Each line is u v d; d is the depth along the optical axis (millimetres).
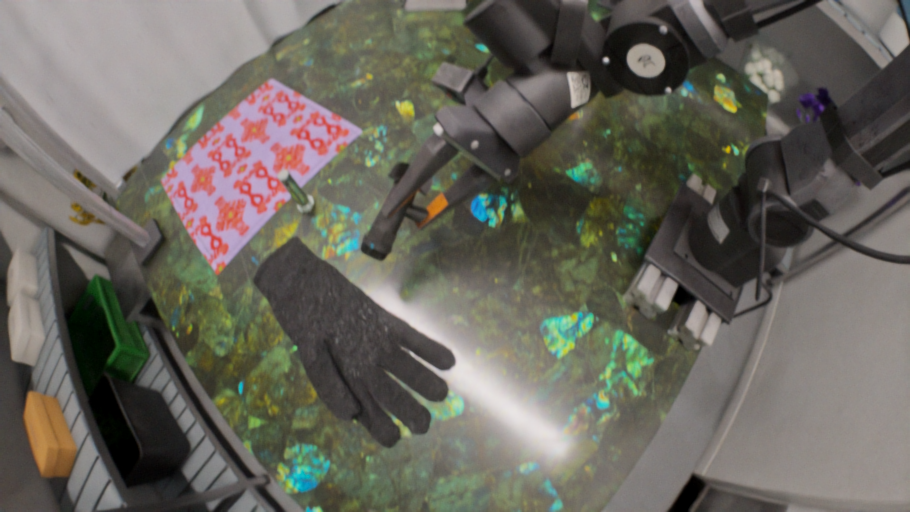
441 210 308
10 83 141
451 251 385
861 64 472
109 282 911
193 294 373
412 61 523
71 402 398
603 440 299
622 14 161
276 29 585
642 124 457
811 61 656
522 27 190
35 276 520
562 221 395
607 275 367
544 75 218
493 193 413
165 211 430
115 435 582
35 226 578
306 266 363
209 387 327
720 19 121
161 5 335
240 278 380
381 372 324
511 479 289
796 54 691
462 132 227
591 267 372
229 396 323
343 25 594
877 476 196
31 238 573
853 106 114
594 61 195
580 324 348
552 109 229
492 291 365
